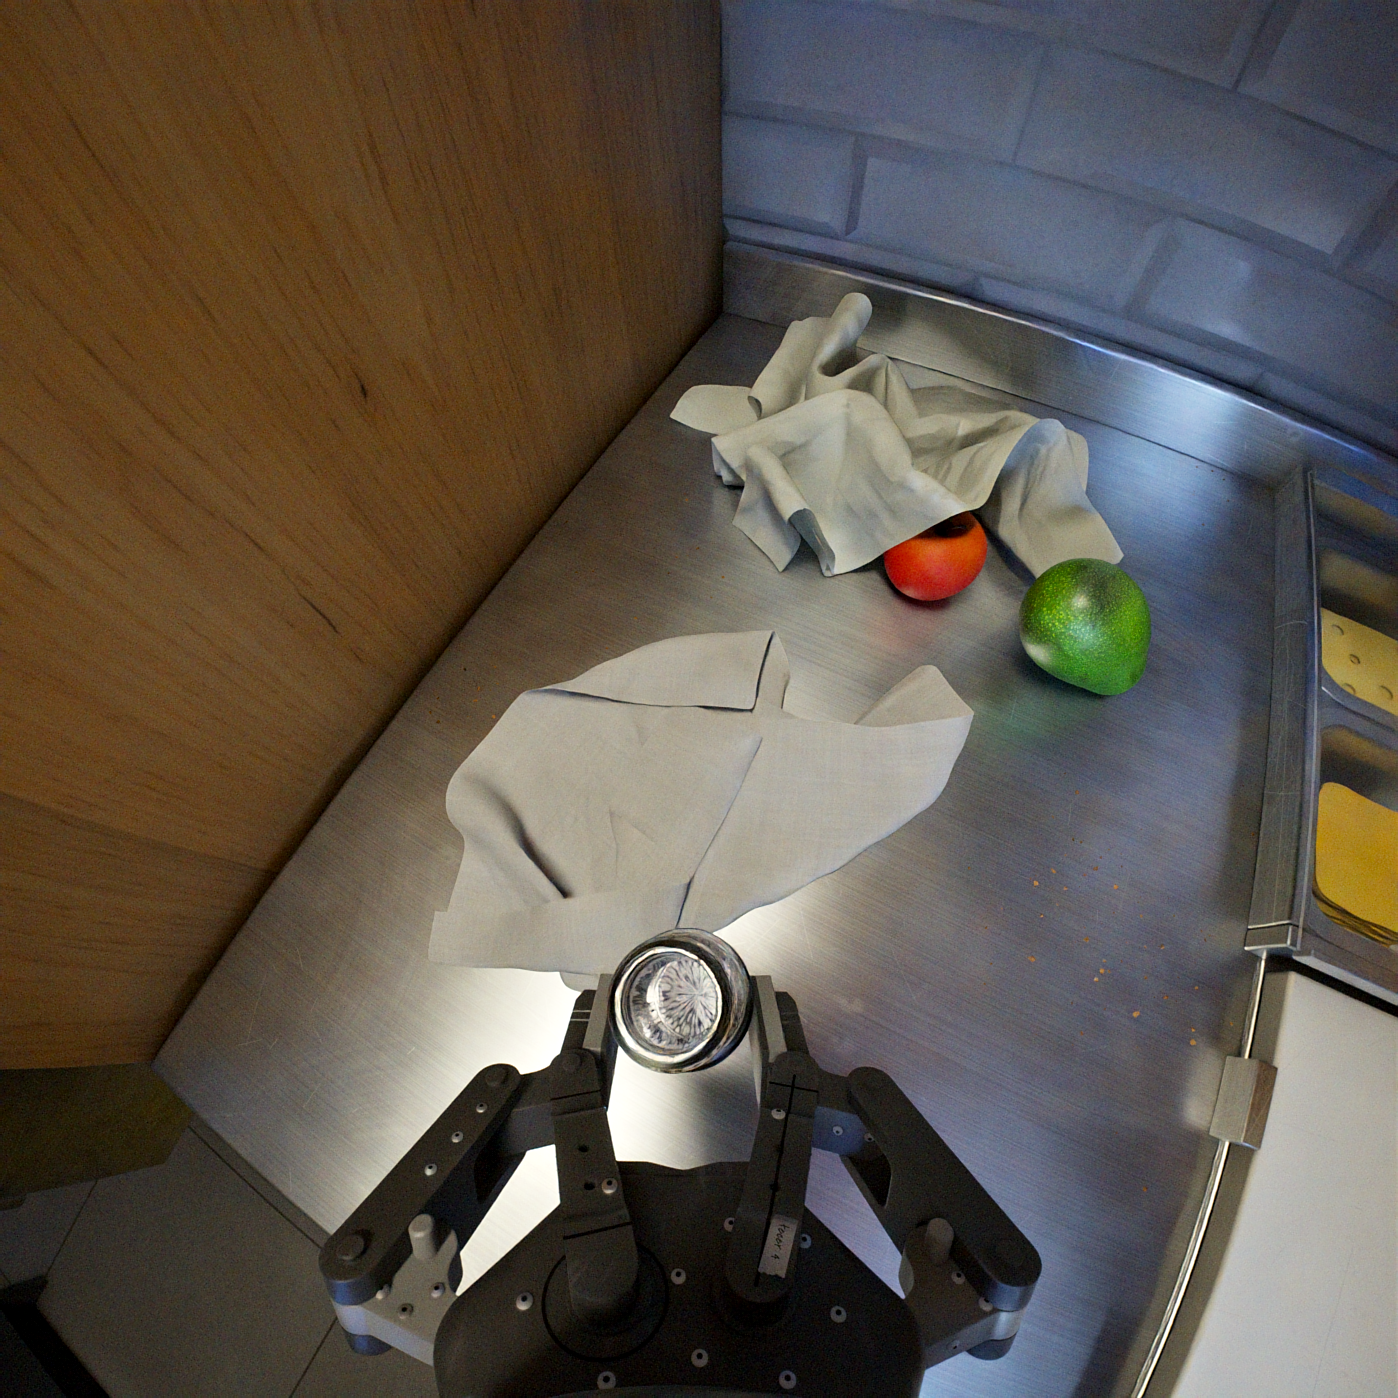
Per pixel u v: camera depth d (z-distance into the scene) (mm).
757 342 495
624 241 364
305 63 164
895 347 469
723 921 285
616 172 327
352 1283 85
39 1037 211
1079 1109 245
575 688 332
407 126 208
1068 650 289
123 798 221
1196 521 391
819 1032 268
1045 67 286
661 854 299
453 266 262
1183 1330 191
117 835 223
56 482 160
